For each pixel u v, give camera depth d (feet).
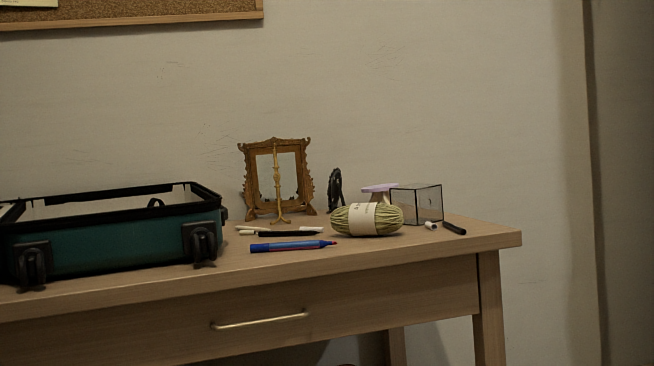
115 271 4.420
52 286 4.142
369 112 6.486
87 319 4.069
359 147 6.481
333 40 6.355
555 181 7.045
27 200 5.642
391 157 6.569
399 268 4.563
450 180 6.742
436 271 4.634
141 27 5.911
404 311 4.590
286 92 6.270
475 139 6.786
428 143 6.659
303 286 4.400
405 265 4.573
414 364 6.758
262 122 6.229
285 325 4.384
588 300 7.231
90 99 5.838
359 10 6.403
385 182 6.569
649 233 8.050
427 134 6.651
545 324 7.114
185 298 4.210
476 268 4.712
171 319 4.196
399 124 6.571
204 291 4.132
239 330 4.309
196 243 4.228
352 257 4.362
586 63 7.700
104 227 4.295
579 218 7.144
